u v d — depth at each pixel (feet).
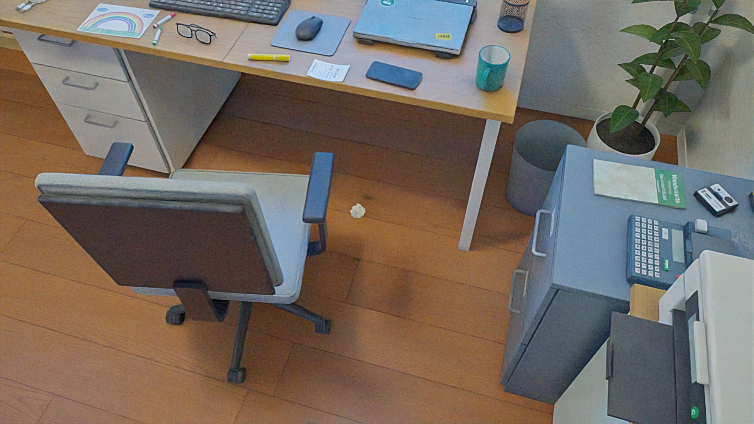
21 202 7.431
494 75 4.903
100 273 6.762
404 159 7.831
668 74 7.367
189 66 7.265
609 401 2.947
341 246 6.965
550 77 7.919
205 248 3.853
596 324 4.327
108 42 5.610
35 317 6.418
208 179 5.652
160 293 4.964
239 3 5.813
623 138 7.140
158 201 3.440
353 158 7.851
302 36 5.455
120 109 6.666
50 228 7.171
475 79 5.106
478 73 4.993
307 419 5.702
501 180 7.584
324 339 6.224
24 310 6.473
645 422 2.881
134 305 6.499
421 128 8.194
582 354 4.759
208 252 3.903
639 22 6.934
